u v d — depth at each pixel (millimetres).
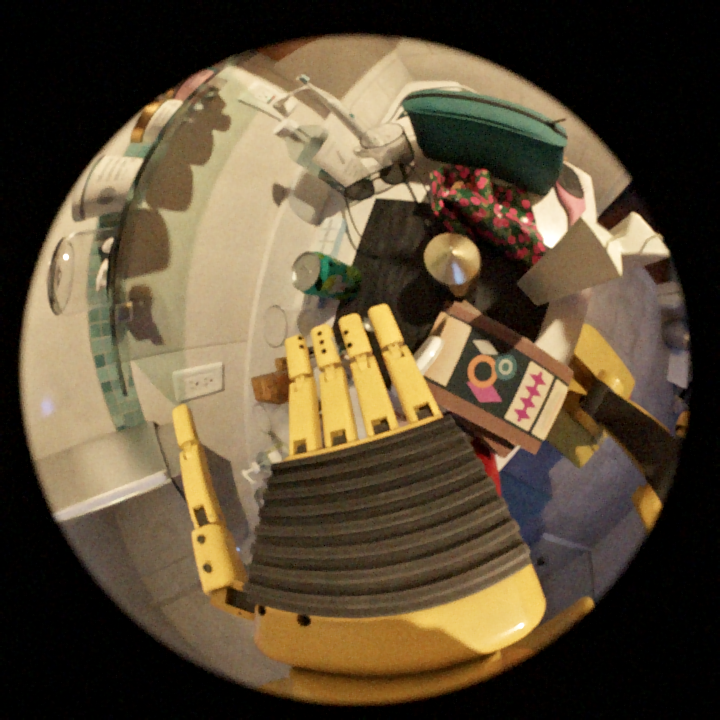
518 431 158
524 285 175
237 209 214
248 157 154
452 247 160
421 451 55
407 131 182
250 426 472
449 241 163
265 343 404
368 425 85
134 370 180
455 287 186
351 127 161
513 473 890
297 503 51
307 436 89
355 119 142
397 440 62
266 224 277
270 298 358
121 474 109
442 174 177
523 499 836
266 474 642
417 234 254
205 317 276
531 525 776
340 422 89
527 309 195
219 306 291
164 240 144
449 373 188
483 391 175
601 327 456
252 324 356
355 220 302
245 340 379
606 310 406
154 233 123
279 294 372
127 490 103
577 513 513
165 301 196
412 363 99
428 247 183
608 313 399
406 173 213
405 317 297
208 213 178
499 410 168
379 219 279
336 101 94
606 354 306
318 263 232
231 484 514
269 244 294
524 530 808
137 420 200
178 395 273
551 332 179
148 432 203
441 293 260
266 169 196
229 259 260
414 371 96
